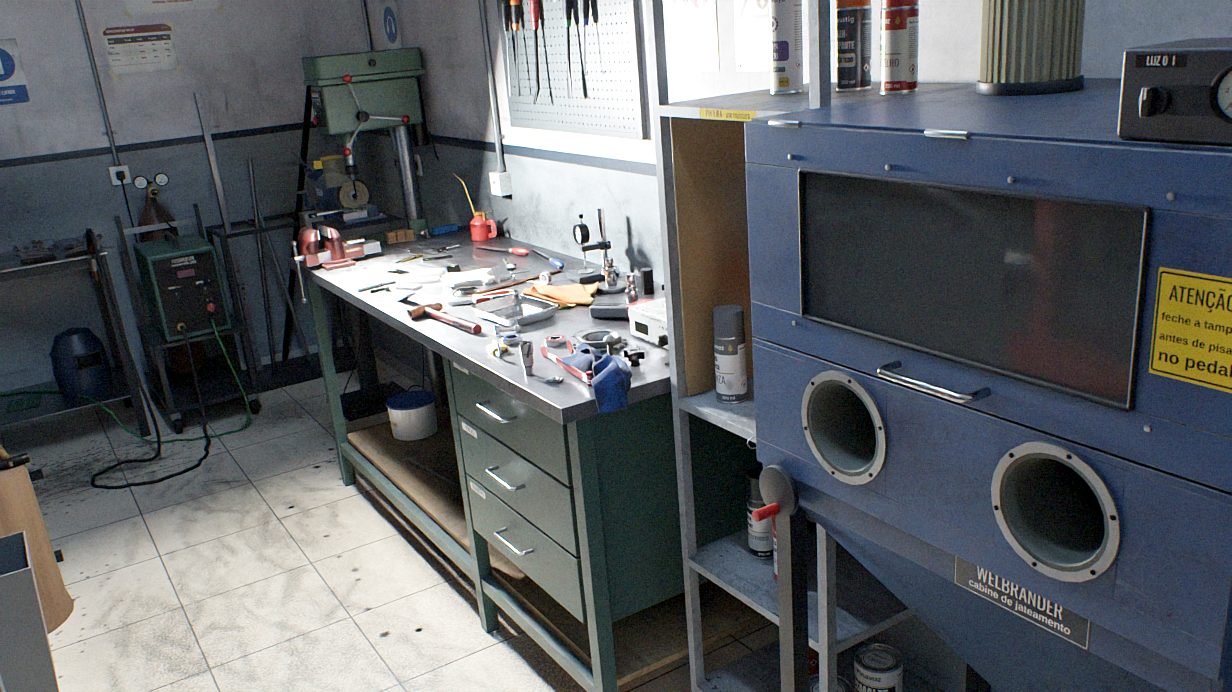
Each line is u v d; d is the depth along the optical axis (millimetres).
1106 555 1125
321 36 4930
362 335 4641
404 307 2867
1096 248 1689
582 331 2510
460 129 3819
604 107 2928
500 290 2886
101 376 4612
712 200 2047
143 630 3062
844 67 1876
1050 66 1463
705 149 2008
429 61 3908
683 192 2005
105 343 4960
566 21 2902
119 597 3260
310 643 2922
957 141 1165
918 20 1742
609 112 2883
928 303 1769
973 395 1200
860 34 1849
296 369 5248
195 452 4379
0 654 2670
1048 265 1774
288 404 4861
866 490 1445
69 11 4551
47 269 4239
